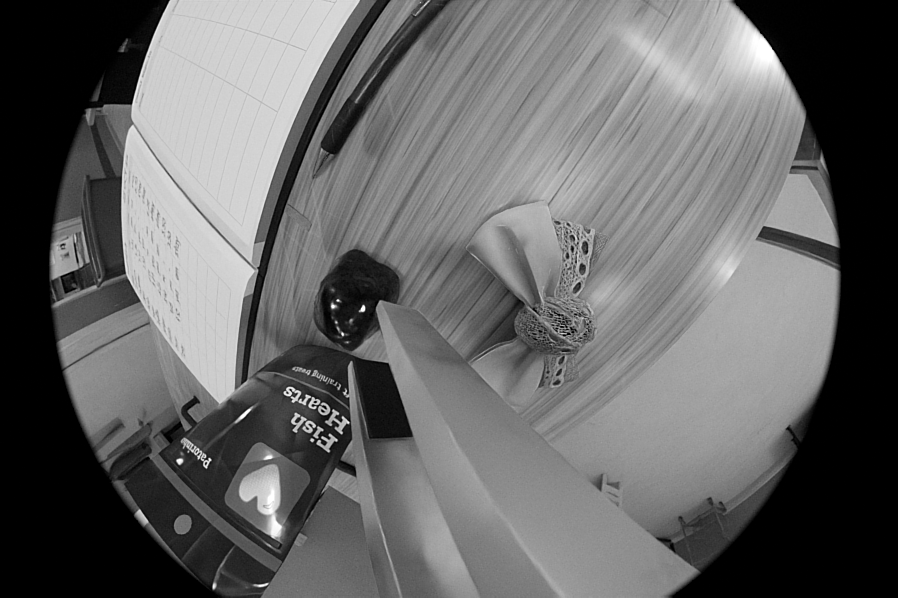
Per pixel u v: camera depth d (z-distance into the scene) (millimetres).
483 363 121
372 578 667
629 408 1133
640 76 77
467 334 133
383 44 97
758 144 66
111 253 622
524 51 86
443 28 89
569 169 98
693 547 1129
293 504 71
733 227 83
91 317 652
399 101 105
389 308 77
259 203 125
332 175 123
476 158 106
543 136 97
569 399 132
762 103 58
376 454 57
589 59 81
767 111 58
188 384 288
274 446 89
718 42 56
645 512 1405
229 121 114
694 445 1105
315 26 88
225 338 177
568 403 133
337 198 127
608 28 73
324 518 818
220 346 185
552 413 138
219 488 67
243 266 150
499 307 125
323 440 101
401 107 106
